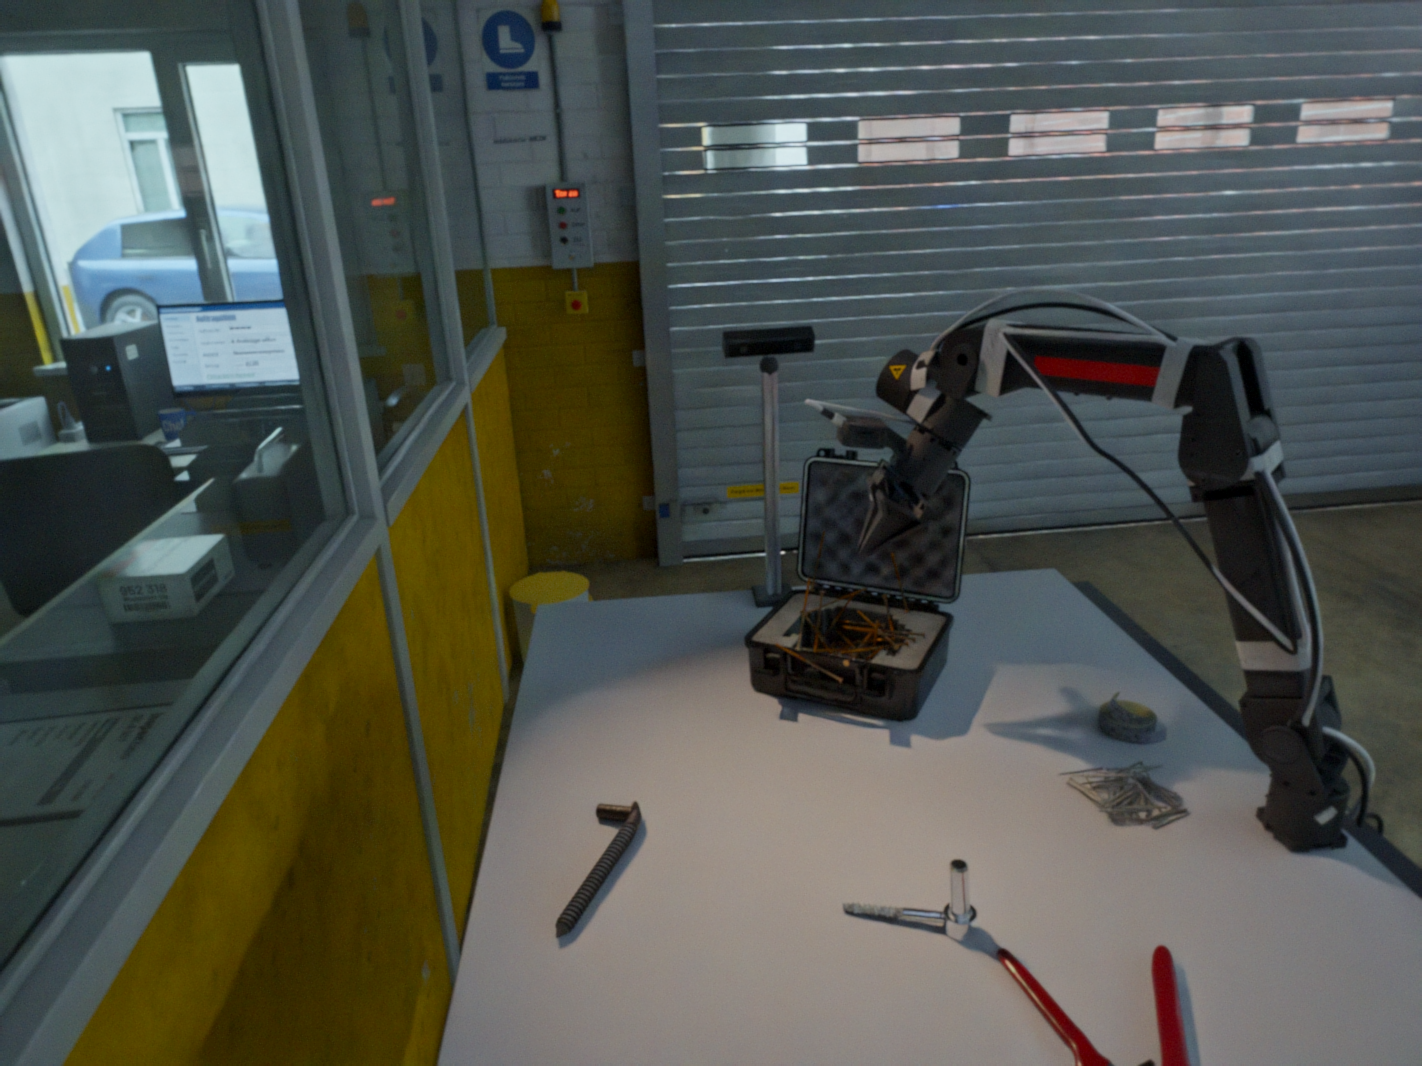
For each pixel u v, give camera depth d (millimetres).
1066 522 4107
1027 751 1021
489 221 3504
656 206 3455
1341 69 3586
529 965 769
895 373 1024
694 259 3565
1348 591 3437
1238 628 844
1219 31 3494
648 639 1310
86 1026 685
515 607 3098
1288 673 824
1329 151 3686
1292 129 3642
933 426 1001
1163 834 886
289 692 1135
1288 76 3576
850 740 1055
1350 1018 689
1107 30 3448
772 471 1345
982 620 1322
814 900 824
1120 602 3431
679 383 3718
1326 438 4111
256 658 1080
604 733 1090
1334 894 805
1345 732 2601
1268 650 829
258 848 1010
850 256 3627
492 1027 713
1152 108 3561
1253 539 814
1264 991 715
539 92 3375
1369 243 3832
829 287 3654
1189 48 3500
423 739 1814
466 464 2574
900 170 3536
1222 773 970
